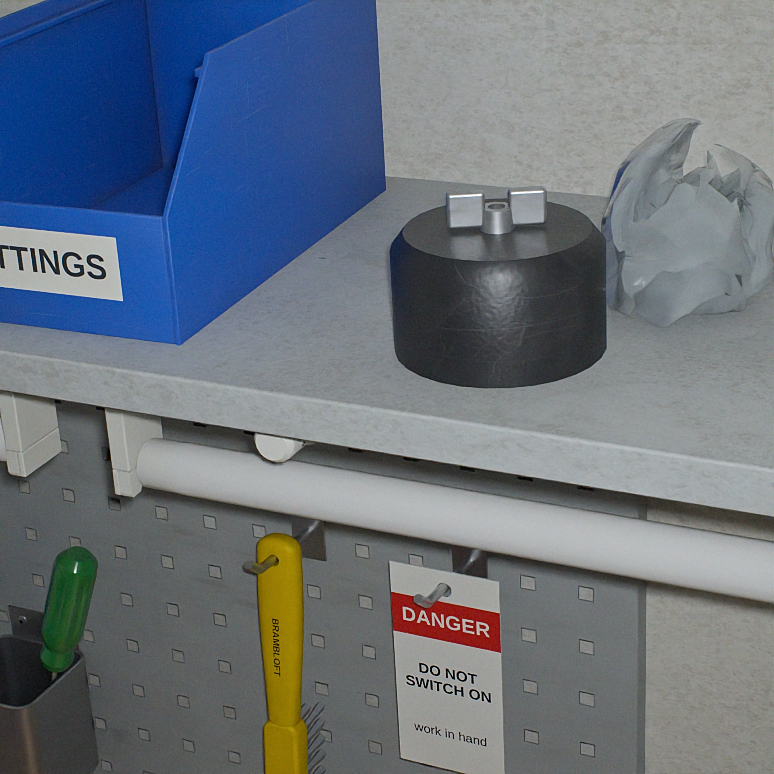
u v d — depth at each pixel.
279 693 1.154
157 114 1.071
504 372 0.766
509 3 0.984
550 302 0.758
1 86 0.927
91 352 0.831
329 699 1.214
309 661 1.209
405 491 0.861
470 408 0.753
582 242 0.769
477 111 1.018
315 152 0.940
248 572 1.201
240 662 1.237
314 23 0.921
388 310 0.860
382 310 0.860
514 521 0.835
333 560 1.165
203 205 0.837
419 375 0.786
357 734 1.216
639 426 0.729
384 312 0.858
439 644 1.102
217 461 0.903
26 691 1.337
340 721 1.218
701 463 0.700
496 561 1.109
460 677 1.104
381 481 0.870
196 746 1.288
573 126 0.996
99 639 1.289
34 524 1.272
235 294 0.877
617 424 0.731
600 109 0.985
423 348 0.779
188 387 0.798
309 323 0.850
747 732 1.103
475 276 0.752
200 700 1.268
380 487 0.867
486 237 0.780
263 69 0.875
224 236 0.859
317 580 1.178
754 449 0.704
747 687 1.090
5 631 1.329
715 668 1.095
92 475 1.229
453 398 0.763
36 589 1.297
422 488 0.861
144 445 0.924
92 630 1.288
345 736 1.221
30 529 1.306
